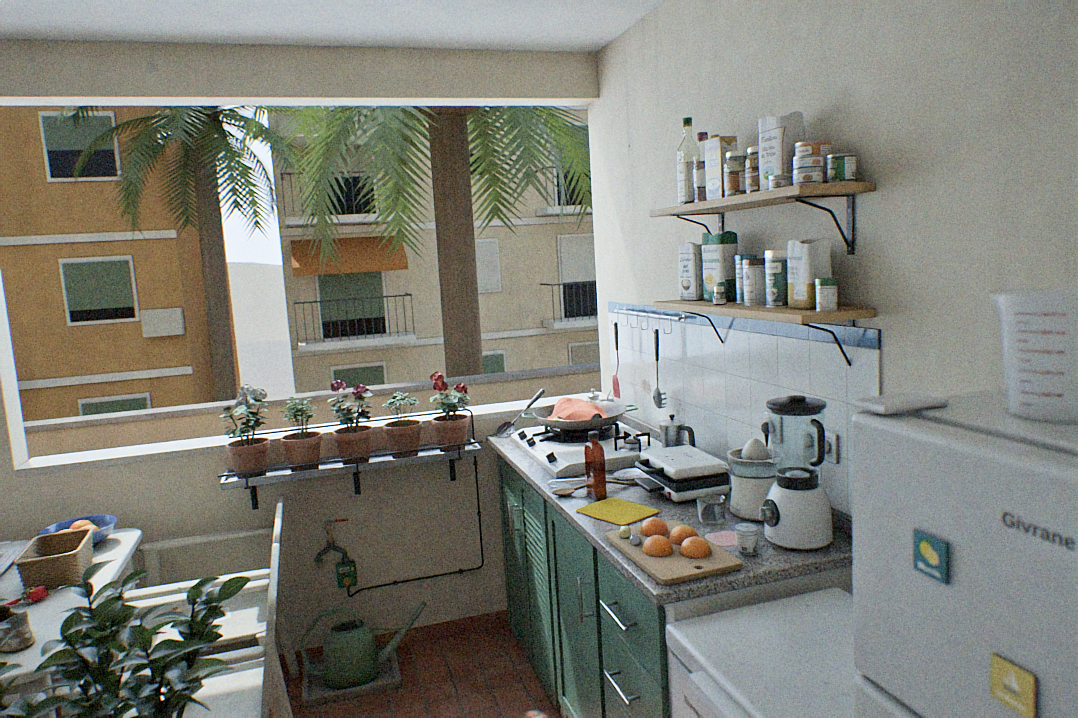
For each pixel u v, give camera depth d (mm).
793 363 2149
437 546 3335
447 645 3316
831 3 1874
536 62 3247
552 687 2768
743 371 2406
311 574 3184
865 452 969
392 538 3271
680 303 2358
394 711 2849
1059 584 725
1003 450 780
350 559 3227
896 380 1782
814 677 1429
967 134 1530
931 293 1657
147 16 2536
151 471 2960
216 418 6565
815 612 1678
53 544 2524
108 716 1537
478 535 3386
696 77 2530
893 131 1719
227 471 3002
